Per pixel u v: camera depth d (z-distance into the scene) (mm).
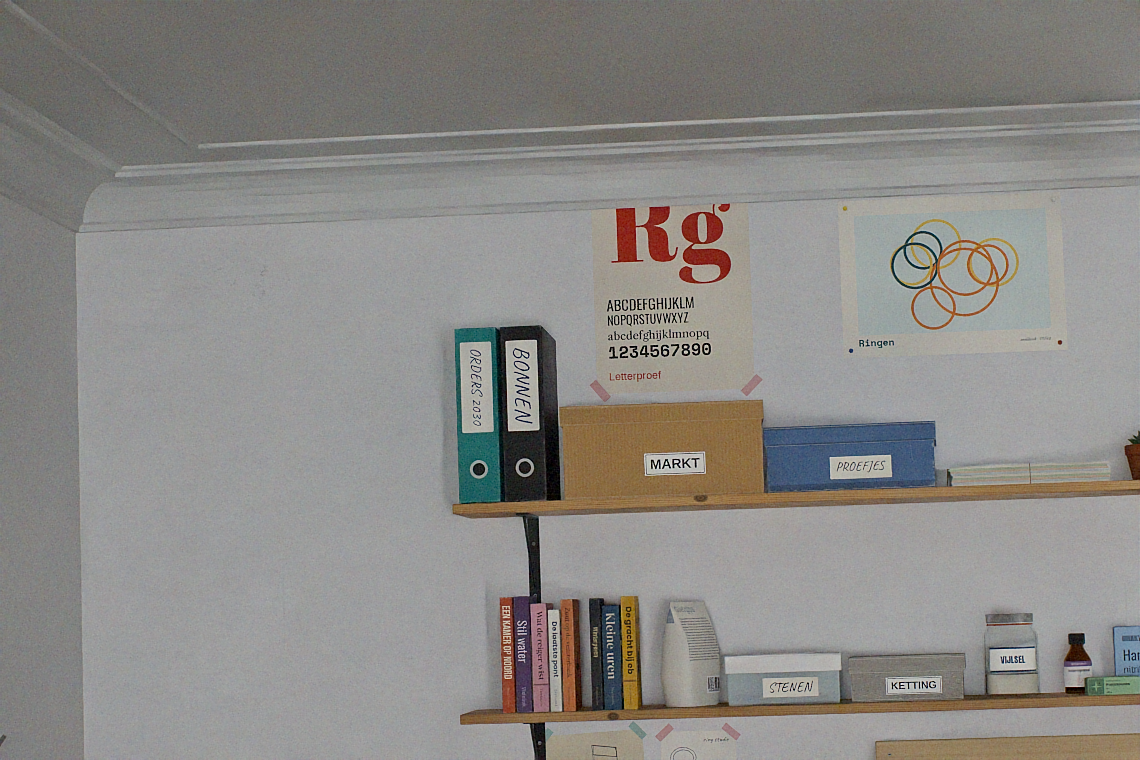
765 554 5017
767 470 4808
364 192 5113
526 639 4825
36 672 4803
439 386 5098
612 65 4268
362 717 5058
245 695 5081
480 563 5063
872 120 4828
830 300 5046
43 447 4906
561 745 5020
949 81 4486
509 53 4152
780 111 4712
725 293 5063
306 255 5142
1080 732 4938
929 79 4463
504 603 4834
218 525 5113
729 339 5055
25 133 4579
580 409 4819
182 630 5102
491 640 5049
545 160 5029
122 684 5104
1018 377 5002
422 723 5047
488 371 4795
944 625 4976
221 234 5160
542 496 4768
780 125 4850
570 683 4811
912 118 4820
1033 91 4597
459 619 5057
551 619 4822
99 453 5145
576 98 4534
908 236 5041
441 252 5119
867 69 4364
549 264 5099
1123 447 4975
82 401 5157
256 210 5135
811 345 5042
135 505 5130
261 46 4042
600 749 5012
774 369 5044
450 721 5043
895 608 4987
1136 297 4995
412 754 5044
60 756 4935
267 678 5080
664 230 5084
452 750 5038
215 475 5122
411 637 5062
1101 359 4992
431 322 5109
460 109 4599
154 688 5098
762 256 5064
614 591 5036
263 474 5114
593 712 4781
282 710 5073
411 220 5129
